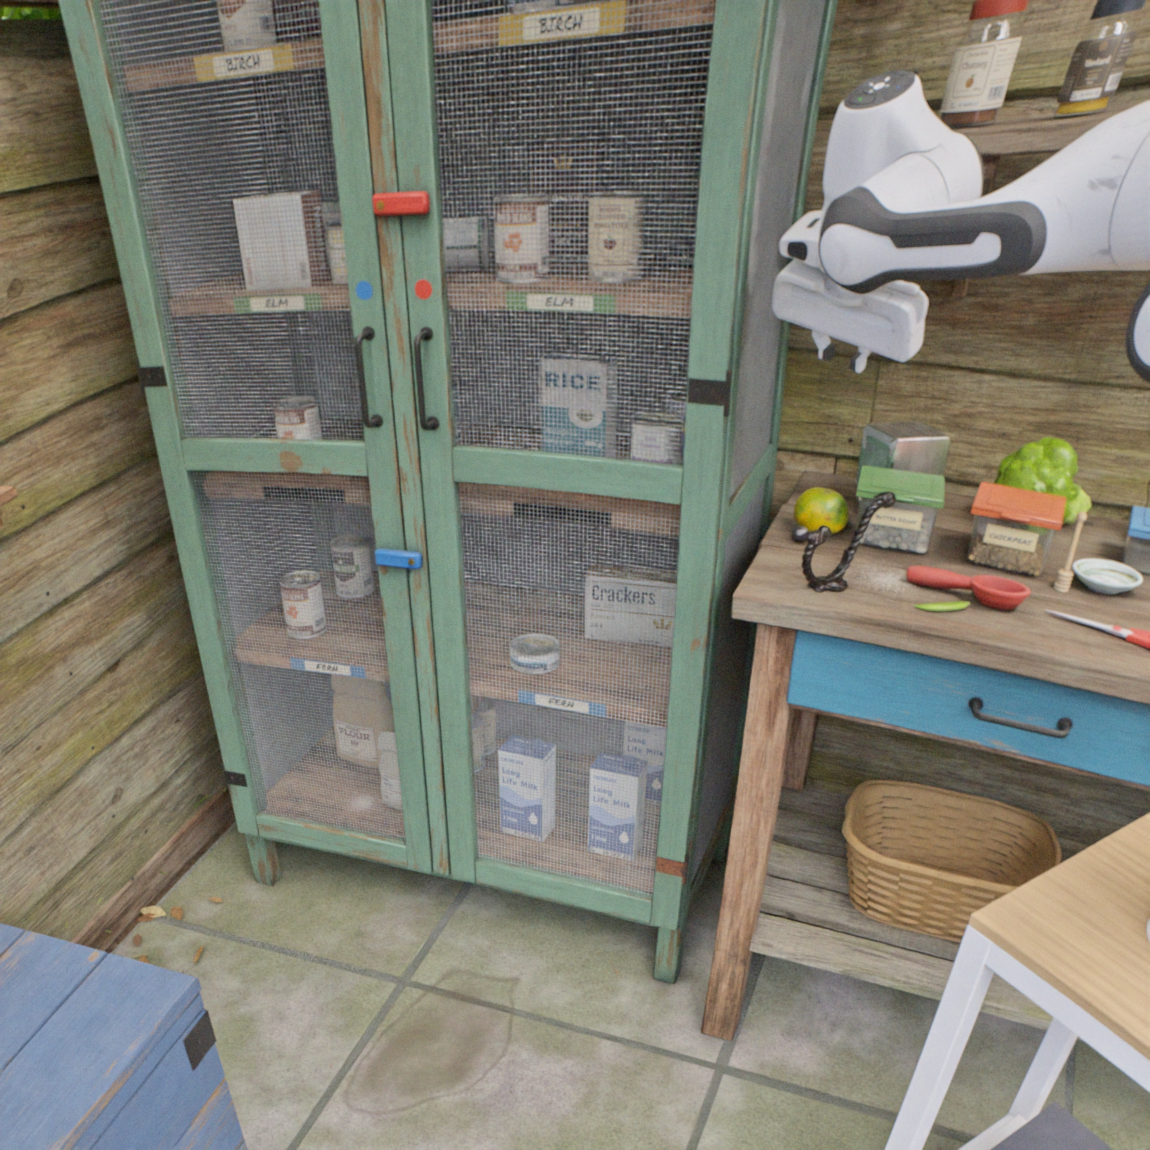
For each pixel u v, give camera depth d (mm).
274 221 1397
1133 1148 1714
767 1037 1956
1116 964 1026
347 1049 2016
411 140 1166
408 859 2102
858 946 1755
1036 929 1069
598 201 1257
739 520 1560
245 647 1911
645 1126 1839
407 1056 1991
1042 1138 1445
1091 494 1521
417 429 1462
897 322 1117
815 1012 1990
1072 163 810
